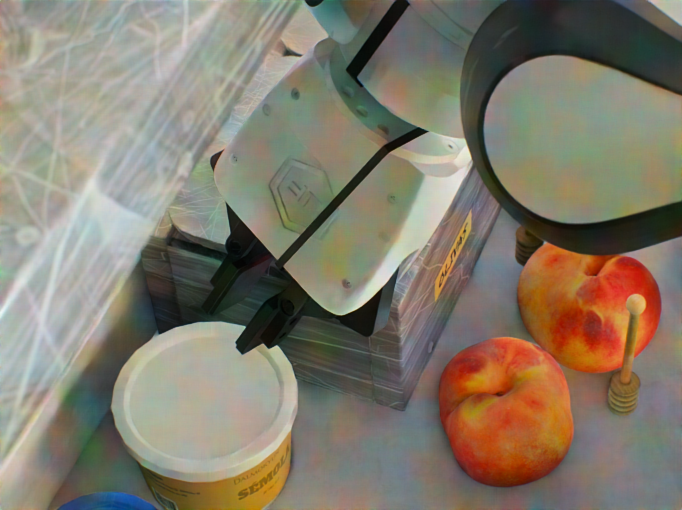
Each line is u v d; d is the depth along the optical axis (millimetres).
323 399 1104
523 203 592
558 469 1055
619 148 562
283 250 795
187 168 432
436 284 1080
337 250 775
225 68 438
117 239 403
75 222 380
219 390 1017
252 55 452
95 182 385
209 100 433
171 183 425
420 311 1061
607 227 581
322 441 1082
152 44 412
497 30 589
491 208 1172
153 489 1033
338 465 1068
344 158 755
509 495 1045
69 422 1055
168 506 1035
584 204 578
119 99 399
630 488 1042
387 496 1050
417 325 1063
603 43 559
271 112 775
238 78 448
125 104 398
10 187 382
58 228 374
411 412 1092
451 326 1138
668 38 555
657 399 1086
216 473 977
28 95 403
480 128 589
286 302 825
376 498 1050
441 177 741
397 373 1061
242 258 841
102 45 413
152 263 1086
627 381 1061
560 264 1067
